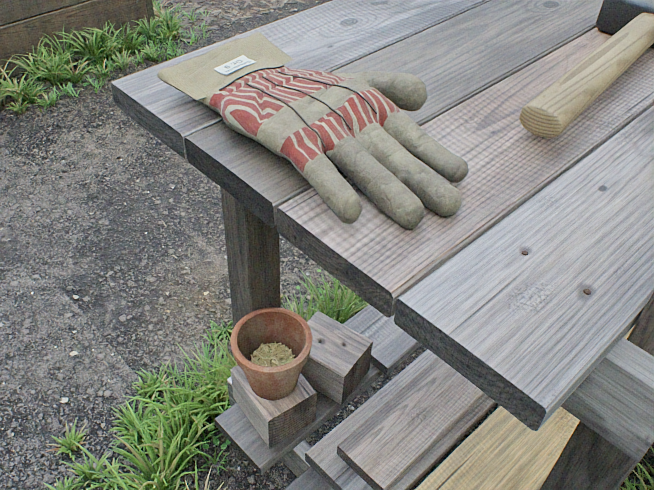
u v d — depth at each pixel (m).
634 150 0.503
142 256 1.438
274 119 0.451
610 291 0.394
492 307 0.381
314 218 0.433
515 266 0.406
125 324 1.298
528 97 0.554
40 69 1.904
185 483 1.065
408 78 0.487
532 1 0.700
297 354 0.832
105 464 1.085
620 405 0.400
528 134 0.513
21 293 1.347
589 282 0.398
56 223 1.506
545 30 0.650
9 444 1.104
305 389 0.839
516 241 0.423
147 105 0.525
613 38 0.571
